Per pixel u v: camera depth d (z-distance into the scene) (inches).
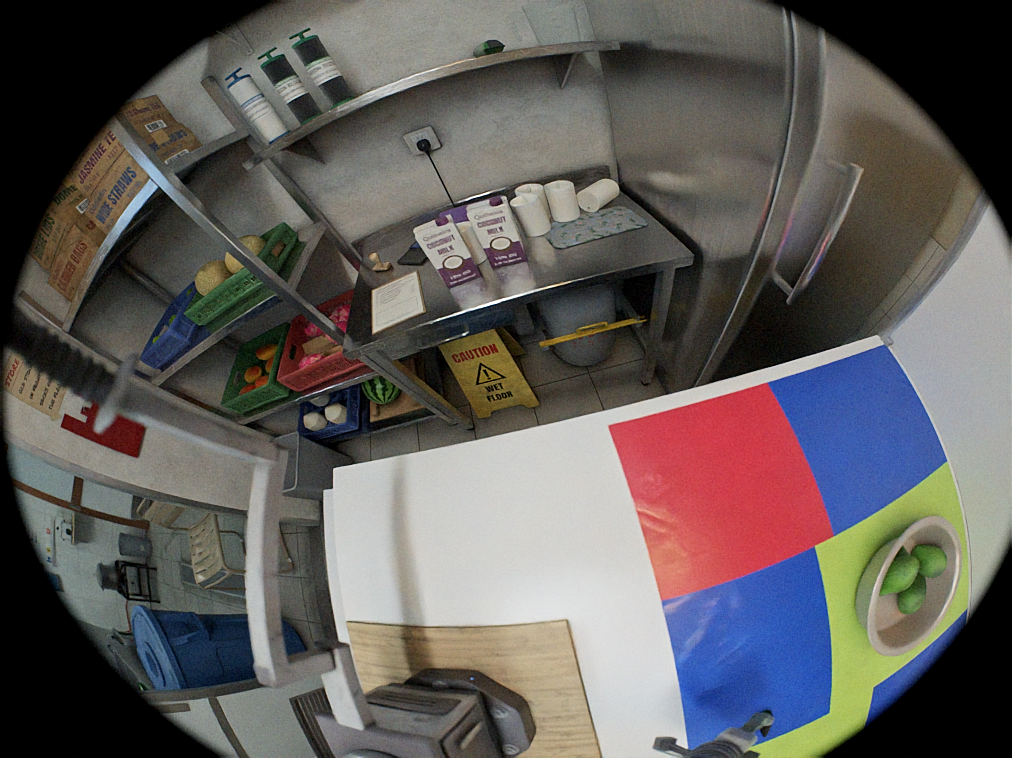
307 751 15.81
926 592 6.28
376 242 39.26
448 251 27.43
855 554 11.48
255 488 9.22
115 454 21.39
